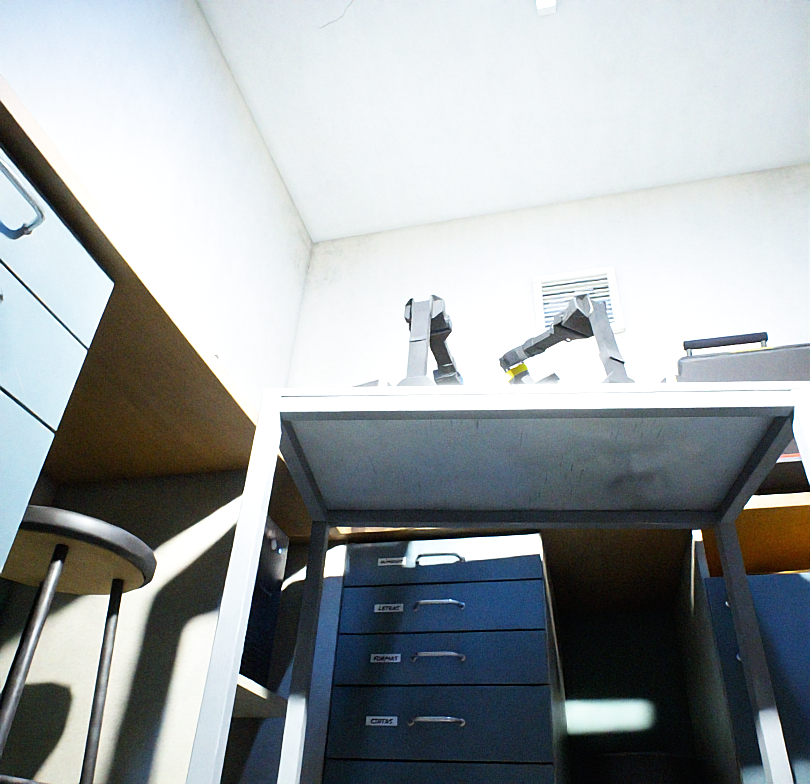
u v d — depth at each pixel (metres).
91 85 1.877
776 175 2.966
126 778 1.153
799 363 1.841
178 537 1.405
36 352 0.822
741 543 1.648
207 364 1.160
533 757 1.364
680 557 1.735
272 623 1.484
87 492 1.536
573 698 2.010
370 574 1.676
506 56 2.651
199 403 1.259
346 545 1.744
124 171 1.989
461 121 2.893
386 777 1.411
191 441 1.375
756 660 1.277
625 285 2.833
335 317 3.154
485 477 1.388
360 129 2.949
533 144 2.966
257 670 1.396
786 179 2.939
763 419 1.169
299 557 1.752
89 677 1.277
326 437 1.290
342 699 1.523
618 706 1.968
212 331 2.402
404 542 1.702
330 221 3.380
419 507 1.517
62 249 0.883
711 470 1.320
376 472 1.393
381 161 3.078
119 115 1.991
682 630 1.899
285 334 3.031
